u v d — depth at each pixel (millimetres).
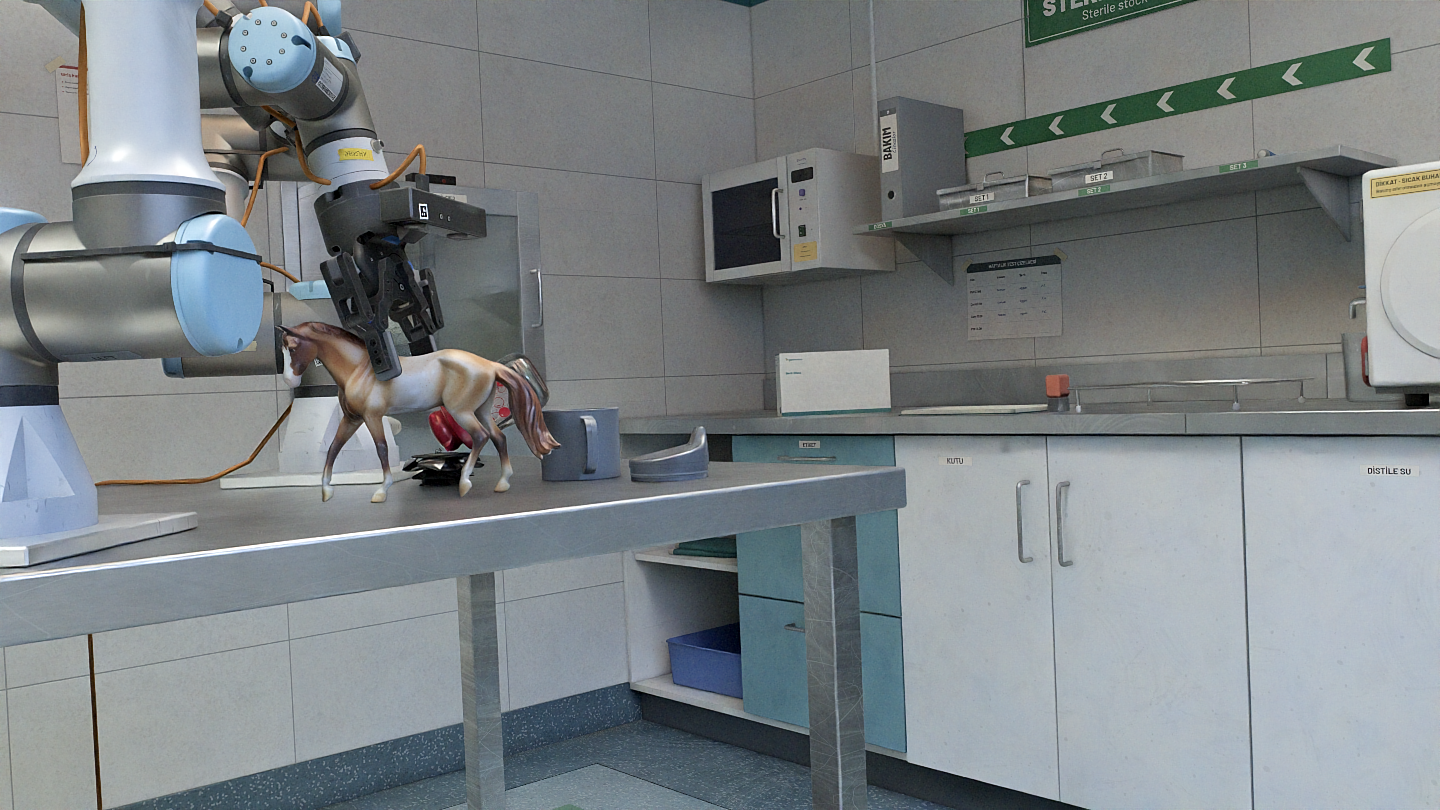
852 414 2982
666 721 3499
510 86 3317
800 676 2994
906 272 3498
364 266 1001
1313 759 2069
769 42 3872
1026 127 3173
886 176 3156
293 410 1300
